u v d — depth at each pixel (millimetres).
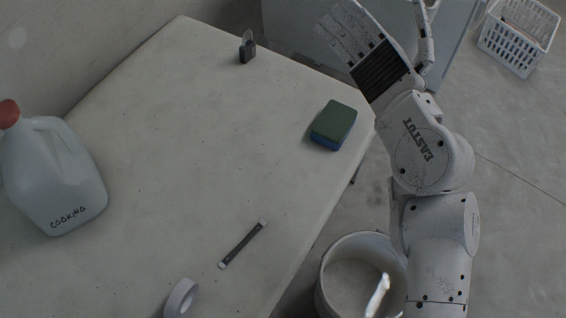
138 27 888
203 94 820
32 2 577
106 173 700
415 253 412
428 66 452
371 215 1496
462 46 2130
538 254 1414
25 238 610
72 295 565
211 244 639
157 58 877
